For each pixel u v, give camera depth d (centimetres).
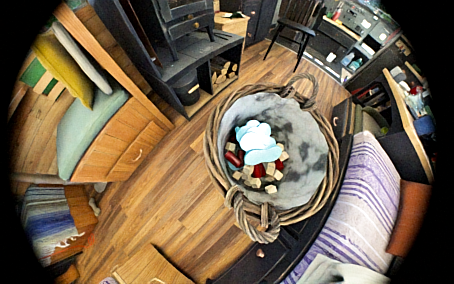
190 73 55.3
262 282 23.9
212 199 62.2
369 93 66.8
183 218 58.7
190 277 45.5
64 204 35.6
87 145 29.1
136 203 60.8
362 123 48.0
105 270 39.8
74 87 18.6
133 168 62.5
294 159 49.6
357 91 55.2
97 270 38.1
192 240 54.4
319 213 29.9
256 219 23.3
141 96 39.3
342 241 16.4
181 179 66.0
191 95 66.0
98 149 34.7
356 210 18.5
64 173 22.7
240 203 21.4
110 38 32.0
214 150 28.6
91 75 19.4
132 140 51.1
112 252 46.9
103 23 23.5
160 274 33.9
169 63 43.5
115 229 53.6
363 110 49.6
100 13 16.1
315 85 27.7
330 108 81.5
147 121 52.6
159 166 68.6
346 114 57.8
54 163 35.0
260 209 26.5
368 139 25.8
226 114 36.4
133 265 29.0
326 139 31.5
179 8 23.2
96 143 32.5
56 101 23.9
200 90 80.5
